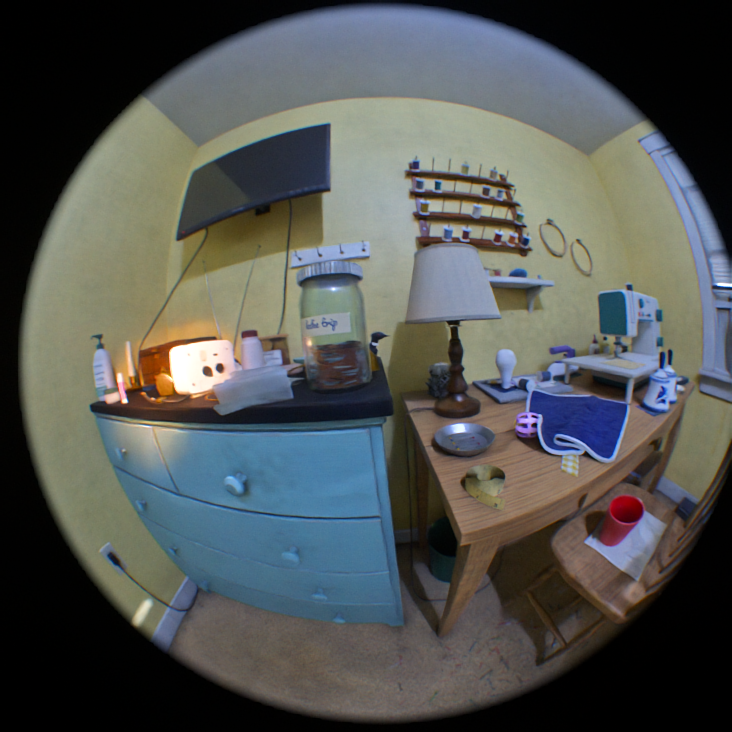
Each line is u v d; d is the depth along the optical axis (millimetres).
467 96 466
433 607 445
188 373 289
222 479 262
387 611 336
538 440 300
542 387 523
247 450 256
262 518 274
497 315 389
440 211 642
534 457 259
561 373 617
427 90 468
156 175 346
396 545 797
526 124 549
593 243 661
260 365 437
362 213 637
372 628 372
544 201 634
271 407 245
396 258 663
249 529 278
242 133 529
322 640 300
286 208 621
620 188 468
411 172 592
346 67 305
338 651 258
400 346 701
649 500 202
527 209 641
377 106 546
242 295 658
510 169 611
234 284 651
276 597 322
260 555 290
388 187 624
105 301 308
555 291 691
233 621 272
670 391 207
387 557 295
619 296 360
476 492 211
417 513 751
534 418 302
